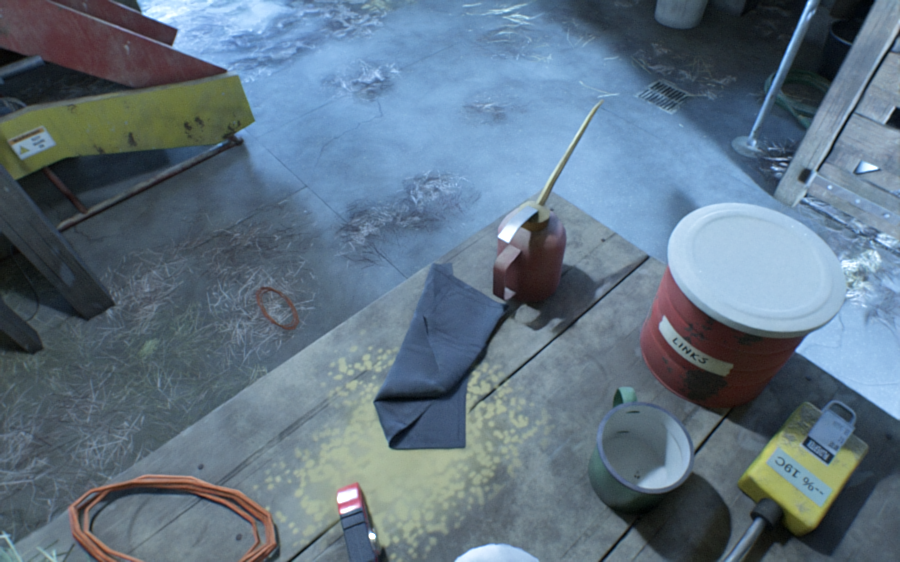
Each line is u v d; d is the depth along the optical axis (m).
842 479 0.505
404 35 3.002
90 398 1.606
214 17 3.247
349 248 1.966
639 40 2.892
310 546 0.518
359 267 1.909
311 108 2.563
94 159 2.374
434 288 0.707
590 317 0.680
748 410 0.592
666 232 1.971
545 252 0.630
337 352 0.658
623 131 2.369
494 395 0.615
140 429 1.535
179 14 3.301
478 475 0.557
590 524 0.522
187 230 2.055
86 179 2.285
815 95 2.520
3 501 1.411
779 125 2.372
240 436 0.592
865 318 1.702
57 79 2.853
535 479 0.553
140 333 1.752
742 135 2.331
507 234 0.595
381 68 2.777
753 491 0.519
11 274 1.940
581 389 0.616
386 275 1.882
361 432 0.591
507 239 0.592
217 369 1.660
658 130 2.368
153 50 1.930
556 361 0.641
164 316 1.798
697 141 2.311
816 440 0.530
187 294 1.856
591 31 2.970
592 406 0.603
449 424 0.593
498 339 0.663
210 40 3.060
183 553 0.515
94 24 1.759
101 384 1.632
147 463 0.574
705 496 0.535
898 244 1.888
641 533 0.515
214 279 1.896
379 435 0.588
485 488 0.549
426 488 0.550
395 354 0.654
